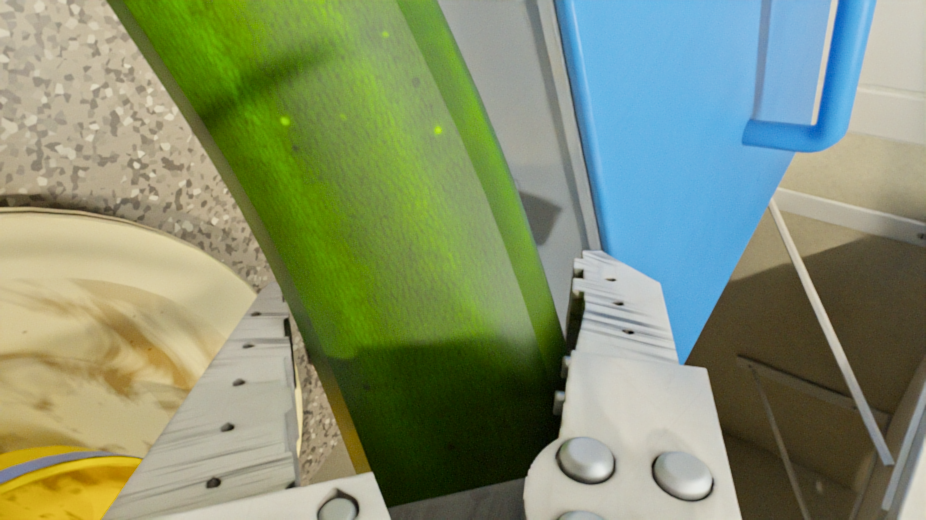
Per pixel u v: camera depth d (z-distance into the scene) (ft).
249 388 0.315
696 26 0.642
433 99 0.298
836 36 0.726
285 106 0.275
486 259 0.330
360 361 0.338
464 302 0.328
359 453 0.375
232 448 0.277
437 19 0.305
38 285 0.697
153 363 0.866
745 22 0.759
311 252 0.314
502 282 0.338
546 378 0.362
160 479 0.261
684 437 0.244
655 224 0.732
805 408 2.499
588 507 0.214
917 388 1.639
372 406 0.349
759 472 2.981
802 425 2.623
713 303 1.092
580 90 0.507
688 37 0.635
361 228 0.304
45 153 0.739
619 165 0.600
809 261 1.820
